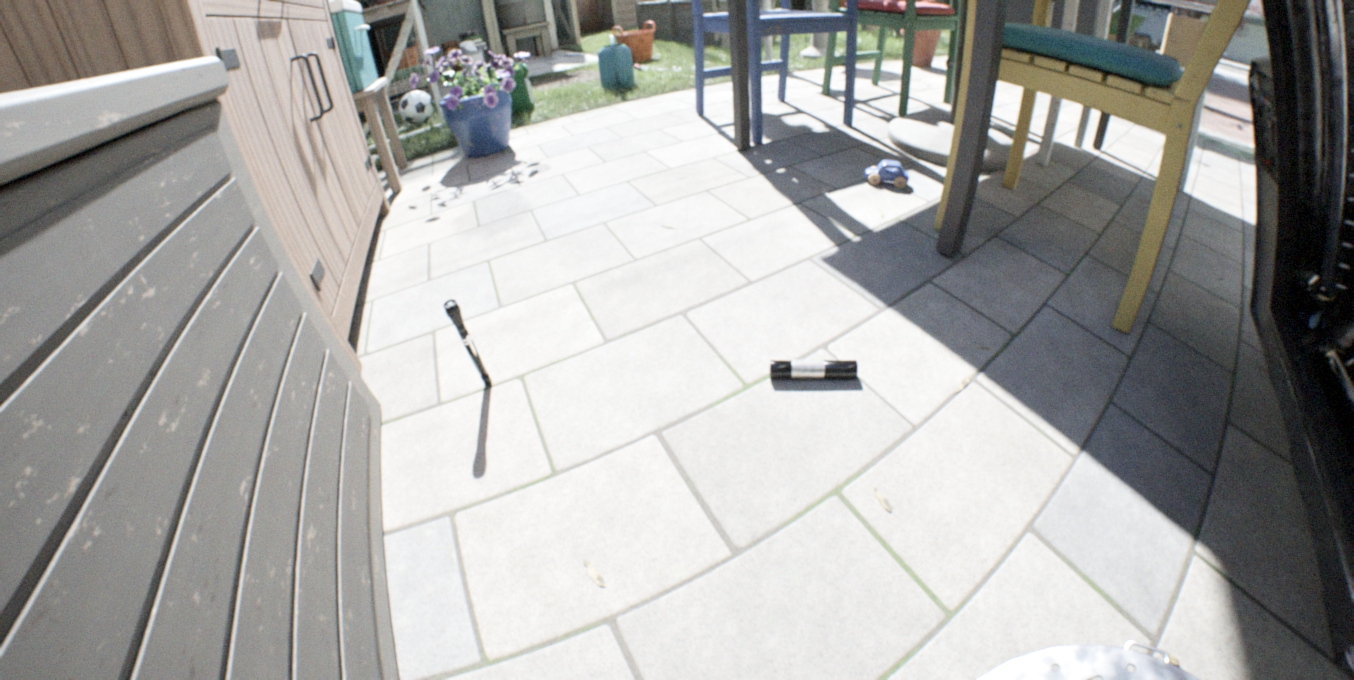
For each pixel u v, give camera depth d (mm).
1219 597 197
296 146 664
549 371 684
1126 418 422
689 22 4040
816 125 1620
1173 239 743
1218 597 197
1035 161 1214
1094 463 389
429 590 379
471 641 333
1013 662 219
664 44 4210
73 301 131
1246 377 384
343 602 278
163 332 205
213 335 266
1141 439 387
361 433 501
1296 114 236
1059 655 199
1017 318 646
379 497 473
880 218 988
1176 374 446
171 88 244
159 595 117
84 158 155
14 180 110
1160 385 442
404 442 566
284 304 415
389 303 881
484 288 901
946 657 269
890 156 1310
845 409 562
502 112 1627
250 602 178
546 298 852
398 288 930
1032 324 626
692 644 332
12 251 97
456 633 339
